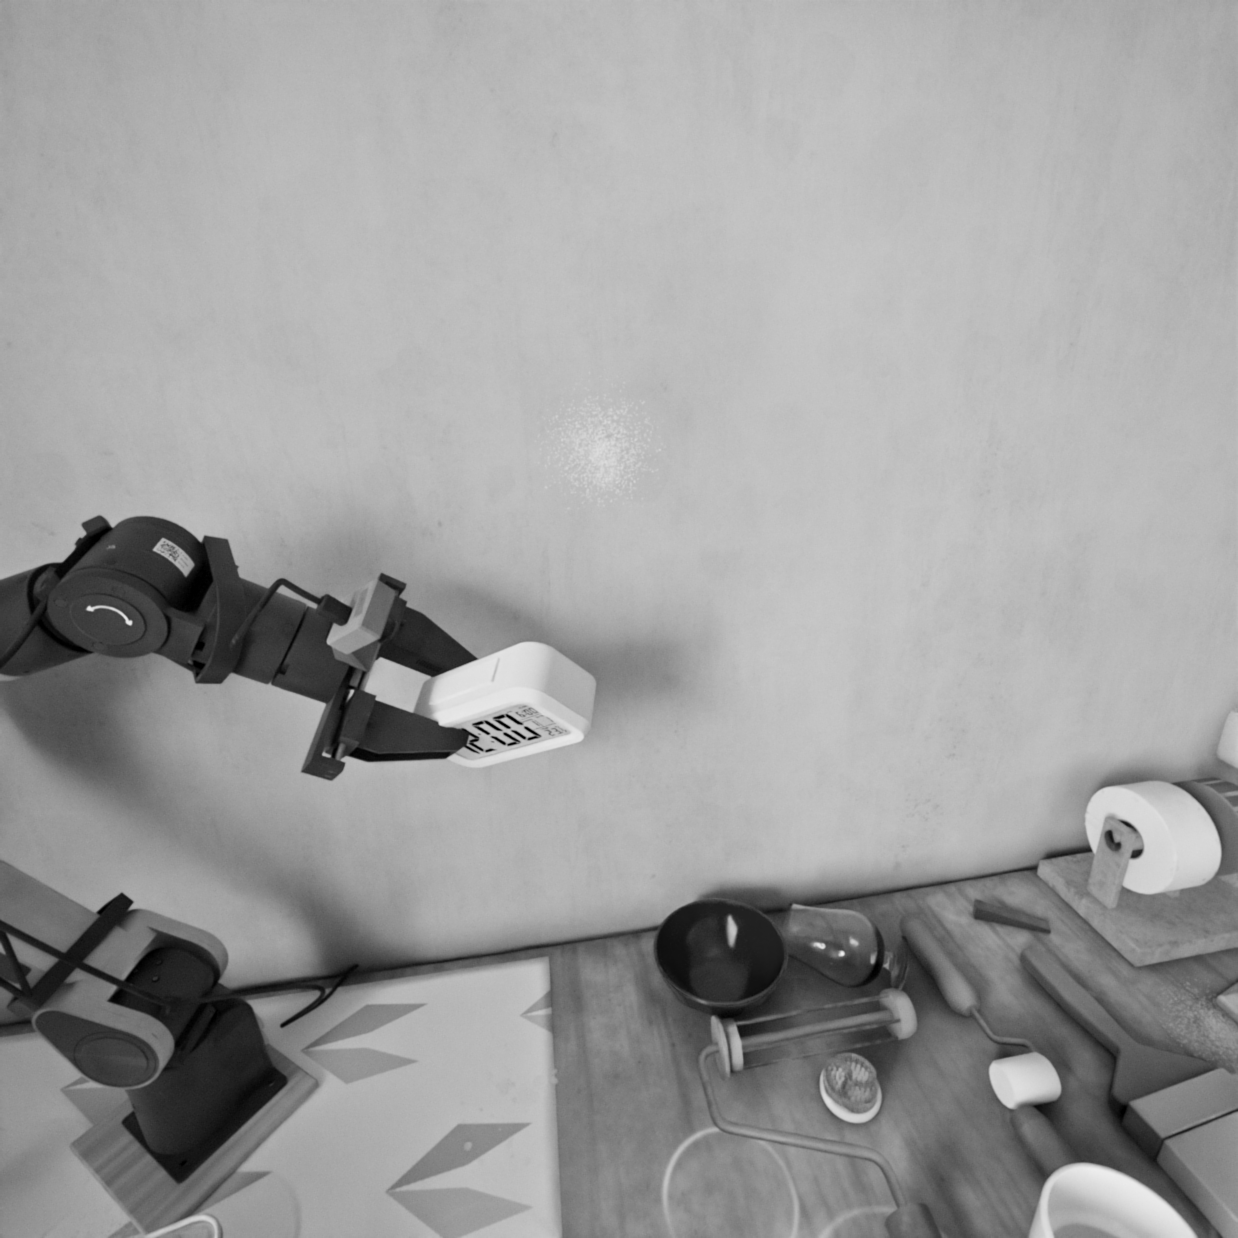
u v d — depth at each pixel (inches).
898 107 19.79
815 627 25.21
